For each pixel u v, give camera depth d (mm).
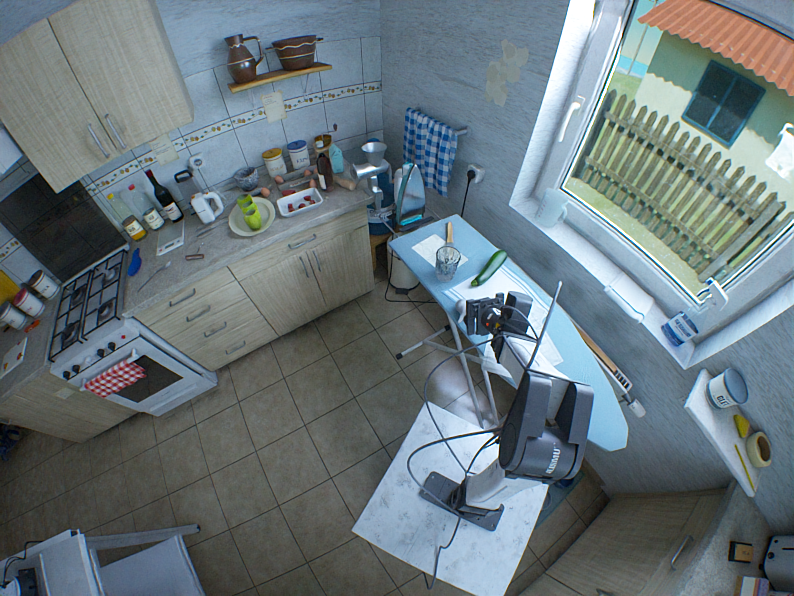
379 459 1360
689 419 658
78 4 273
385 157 1722
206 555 1001
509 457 283
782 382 359
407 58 1054
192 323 1165
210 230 1108
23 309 749
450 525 522
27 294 759
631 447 941
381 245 2241
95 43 385
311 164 1408
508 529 510
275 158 1225
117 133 618
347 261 1508
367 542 1120
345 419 1478
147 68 543
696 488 661
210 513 1133
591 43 544
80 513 961
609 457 1088
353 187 1232
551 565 1011
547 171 947
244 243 1050
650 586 474
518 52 650
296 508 1198
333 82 1188
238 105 1028
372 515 536
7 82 260
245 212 1064
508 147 904
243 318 1355
